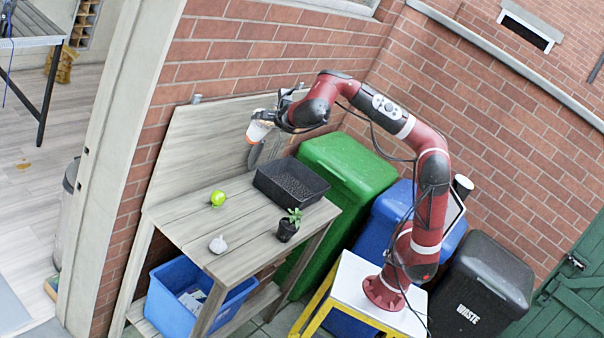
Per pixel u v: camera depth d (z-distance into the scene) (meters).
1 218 2.274
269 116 1.566
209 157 1.814
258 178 2.087
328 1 2.026
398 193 2.454
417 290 2.083
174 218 1.688
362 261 2.092
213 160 1.854
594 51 5.791
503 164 2.525
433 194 1.416
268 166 2.177
